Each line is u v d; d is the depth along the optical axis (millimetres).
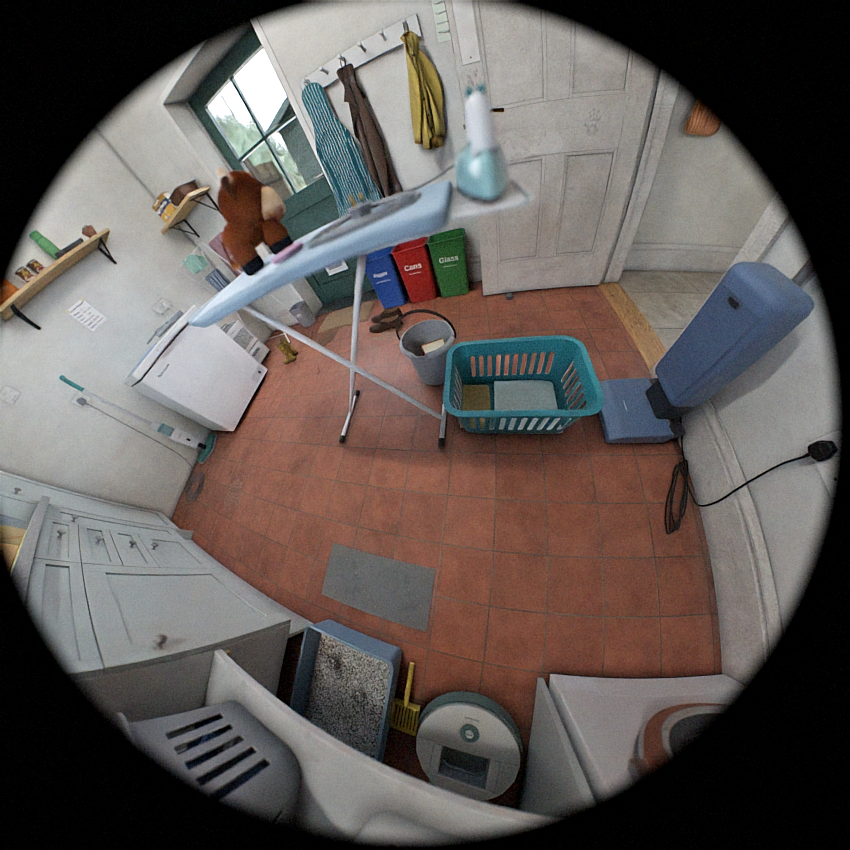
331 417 1309
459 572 709
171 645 309
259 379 1783
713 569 405
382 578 771
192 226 1295
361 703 514
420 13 355
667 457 633
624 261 1021
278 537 1002
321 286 2078
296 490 1117
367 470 1045
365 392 1323
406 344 1083
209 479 1438
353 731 460
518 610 587
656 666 353
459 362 971
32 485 545
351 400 1123
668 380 545
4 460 454
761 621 218
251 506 1163
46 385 662
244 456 1416
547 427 785
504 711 416
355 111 701
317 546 919
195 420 1513
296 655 681
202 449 1621
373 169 966
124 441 1111
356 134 820
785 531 233
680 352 482
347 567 830
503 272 1272
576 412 615
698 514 504
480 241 1124
